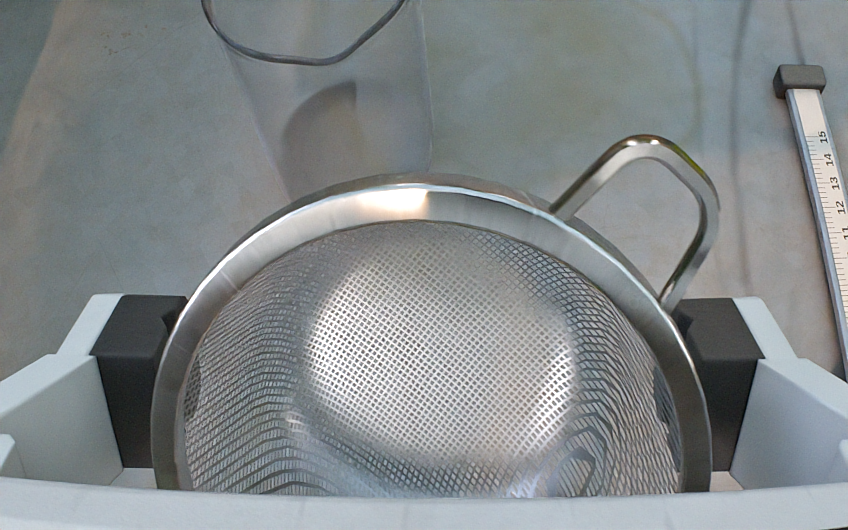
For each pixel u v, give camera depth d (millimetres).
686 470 89
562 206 80
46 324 299
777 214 290
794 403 92
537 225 80
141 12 359
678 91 315
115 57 349
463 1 342
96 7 364
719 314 106
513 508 65
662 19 330
